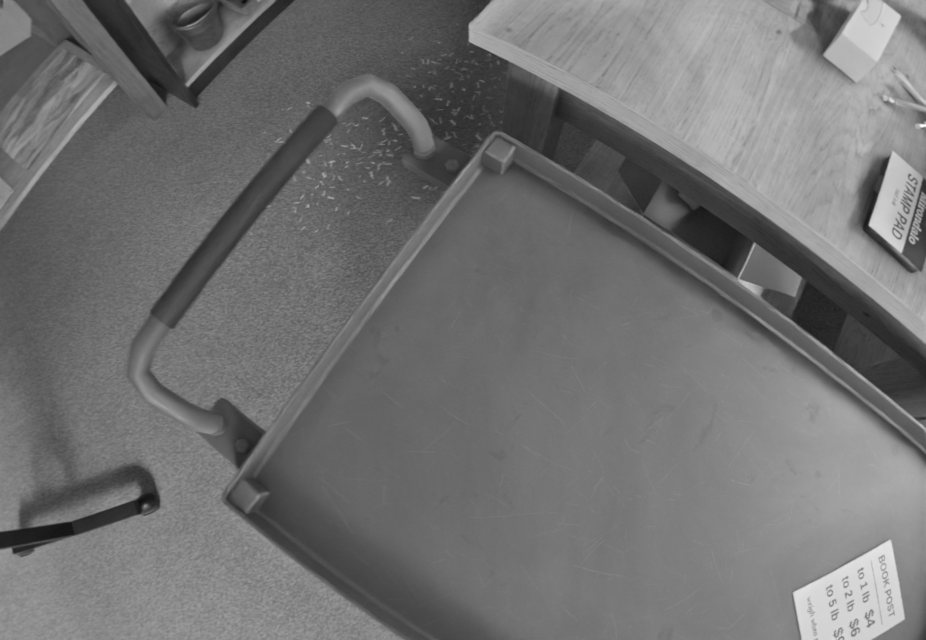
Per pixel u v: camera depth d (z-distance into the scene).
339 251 1.390
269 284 1.374
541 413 0.471
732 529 0.438
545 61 0.494
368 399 0.478
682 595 0.425
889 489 0.436
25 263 1.424
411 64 1.533
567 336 0.487
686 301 0.491
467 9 1.587
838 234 0.441
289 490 0.460
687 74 0.487
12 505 1.240
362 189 1.432
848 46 0.459
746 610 0.418
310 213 1.420
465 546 0.445
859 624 0.403
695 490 0.448
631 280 0.498
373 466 0.464
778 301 1.101
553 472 0.458
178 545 1.215
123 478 1.258
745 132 0.469
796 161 0.461
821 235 0.442
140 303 1.375
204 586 1.189
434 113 1.485
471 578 0.437
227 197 1.443
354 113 1.494
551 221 0.514
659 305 0.491
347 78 1.528
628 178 0.933
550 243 0.509
